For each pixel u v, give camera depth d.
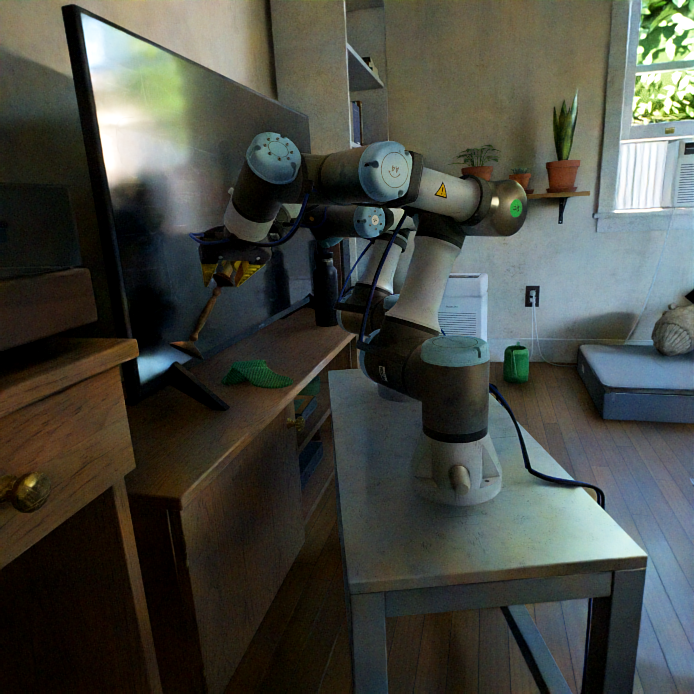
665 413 1.960
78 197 1.020
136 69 0.809
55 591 0.605
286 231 1.426
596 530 0.609
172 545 0.679
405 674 0.969
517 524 0.628
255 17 1.775
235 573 0.813
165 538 0.678
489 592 0.563
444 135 2.627
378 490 0.720
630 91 2.435
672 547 1.277
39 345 0.458
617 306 2.627
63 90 0.980
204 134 1.006
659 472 1.623
